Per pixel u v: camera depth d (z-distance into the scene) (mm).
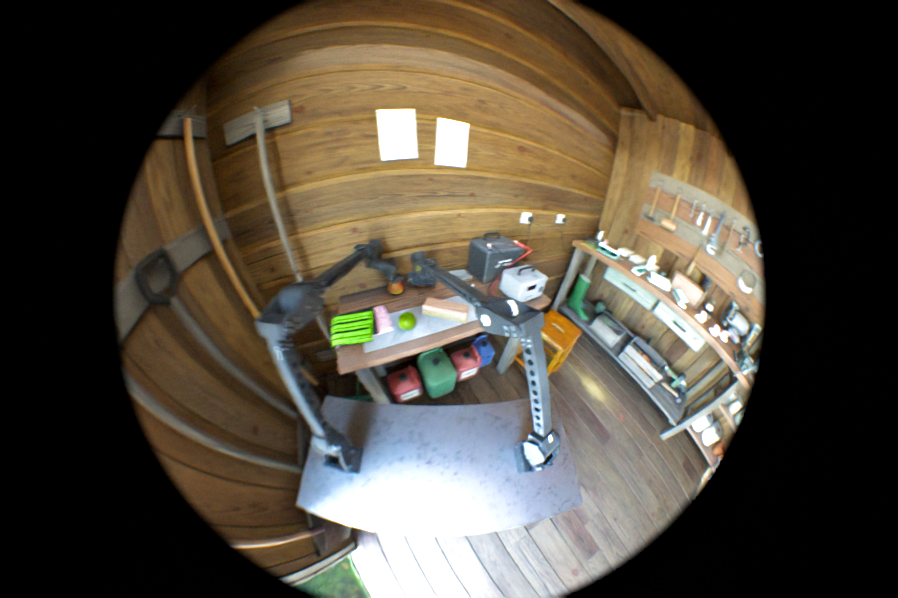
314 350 1007
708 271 484
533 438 350
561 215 1129
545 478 360
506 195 906
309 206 587
